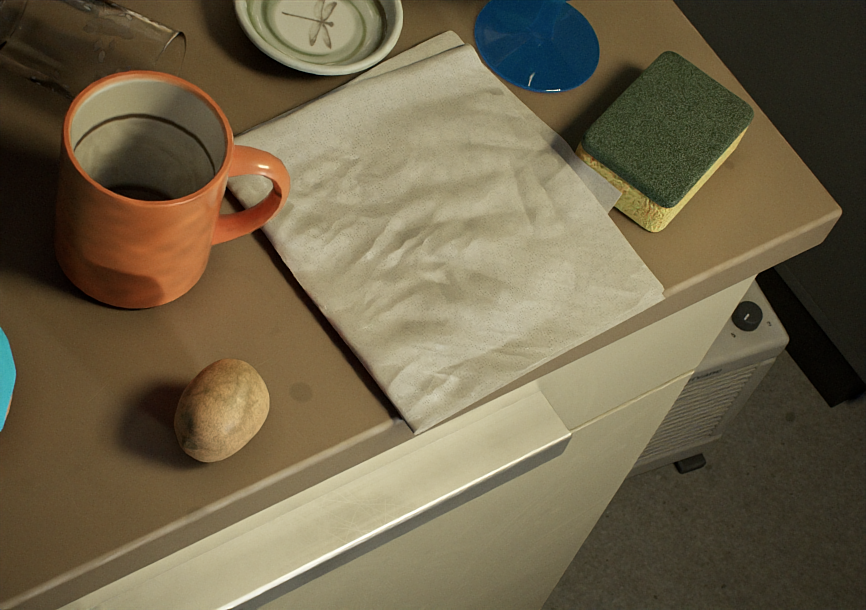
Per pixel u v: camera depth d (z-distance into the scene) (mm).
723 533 2053
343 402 989
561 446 1144
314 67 1071
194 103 959
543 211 1076
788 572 2045
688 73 1117
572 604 1971
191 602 1034
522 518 1364
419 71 1105
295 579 1061
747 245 1100
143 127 983
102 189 910
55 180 1023
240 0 1086
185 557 1039
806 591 2038
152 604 1028
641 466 2028
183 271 974
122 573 942
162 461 950
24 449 937
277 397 982
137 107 969
